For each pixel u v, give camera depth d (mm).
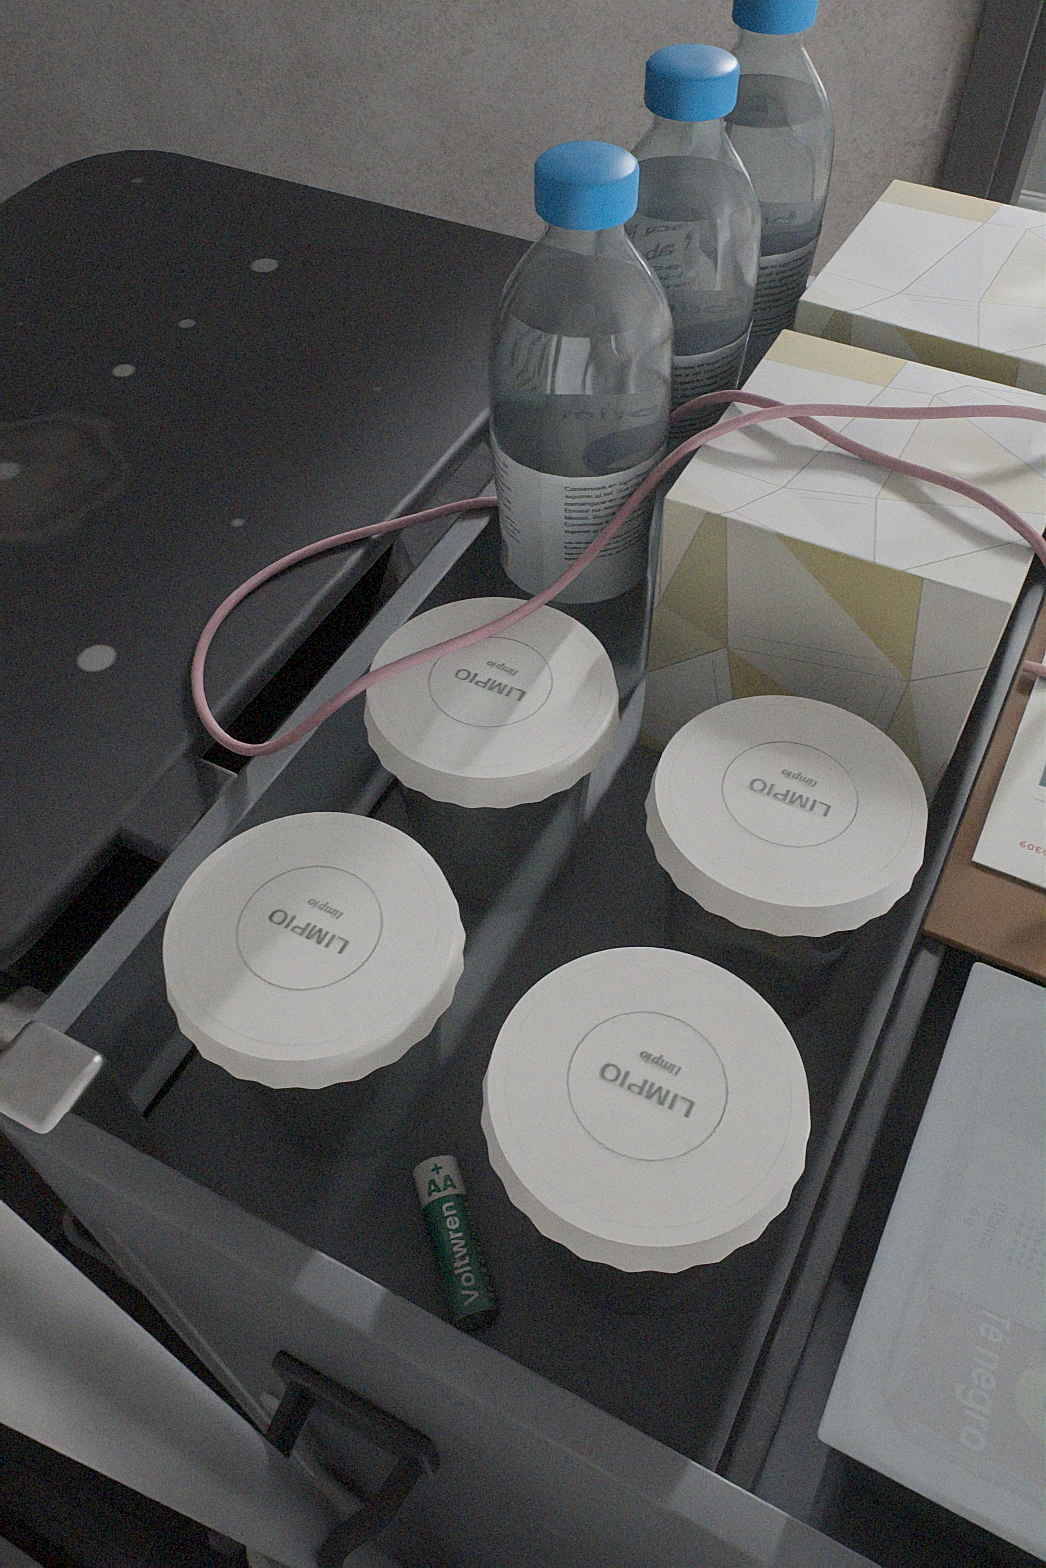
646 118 1839
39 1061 344
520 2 1805
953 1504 315
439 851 464
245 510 508
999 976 427
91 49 2233
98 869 404
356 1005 320
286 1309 329
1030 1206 347
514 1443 309
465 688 391
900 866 345
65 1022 354
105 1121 357
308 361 577
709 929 441
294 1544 348
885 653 401
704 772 367
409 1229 375
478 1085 404
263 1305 343
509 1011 421
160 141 2309
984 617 372
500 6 1823
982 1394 319
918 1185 381
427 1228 366
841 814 357
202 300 612
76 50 2251
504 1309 360
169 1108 401
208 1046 319
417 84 1977
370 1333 299
